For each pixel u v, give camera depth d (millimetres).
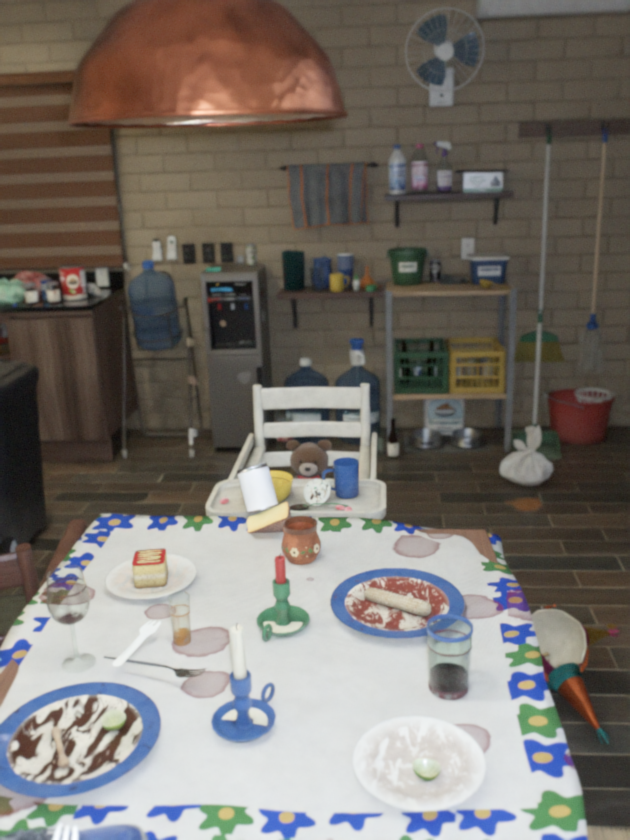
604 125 4424
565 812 1103
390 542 1930
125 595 1705
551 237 4650
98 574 1827
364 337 4912
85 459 4692
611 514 3787
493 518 3792
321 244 4764
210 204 4745
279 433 2636
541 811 1115
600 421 4636
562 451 4590
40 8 4488
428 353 4503
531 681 1373
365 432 2595
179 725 1335
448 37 4370
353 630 1586
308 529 1815
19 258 4881
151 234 4826
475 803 1150
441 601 1646
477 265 4500
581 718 2444
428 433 4836
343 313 4881
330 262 4693
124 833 1031
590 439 4666
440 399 4856
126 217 4807
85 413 4540
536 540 3566
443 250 4719
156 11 952
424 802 1135
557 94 4414
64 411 4546
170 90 923
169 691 1422
